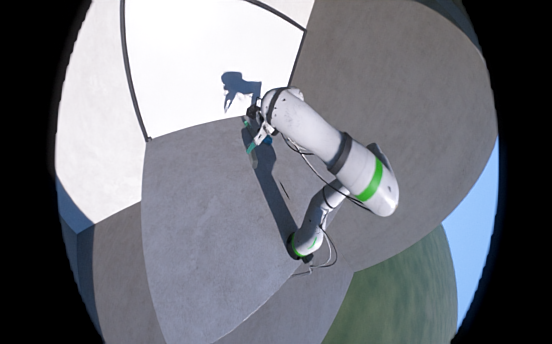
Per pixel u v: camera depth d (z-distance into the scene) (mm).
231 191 780
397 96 678
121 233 580
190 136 902
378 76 767
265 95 328
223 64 852
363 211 1165
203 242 535
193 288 385
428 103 459
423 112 515
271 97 319
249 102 1291
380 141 900
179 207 574
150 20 293
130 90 395
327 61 1118
